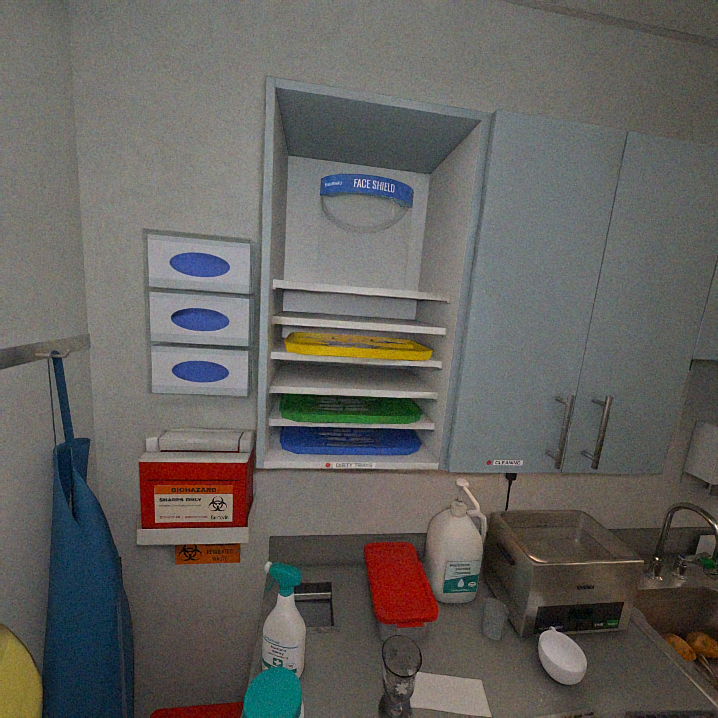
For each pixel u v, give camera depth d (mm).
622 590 929
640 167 686
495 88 940
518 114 637
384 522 1147
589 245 703
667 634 1132
